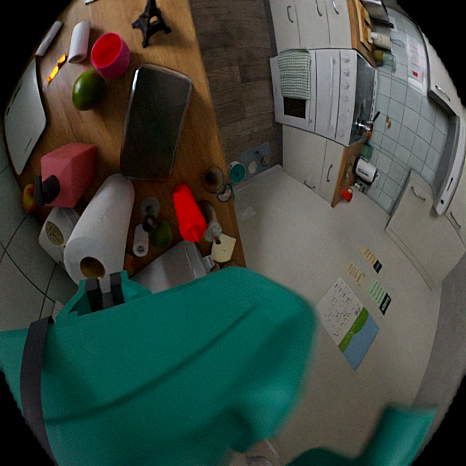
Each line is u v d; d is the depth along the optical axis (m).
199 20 0.441
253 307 0.071
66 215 0.151
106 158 0.213
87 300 0.051
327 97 0.620
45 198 0.071
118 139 0.210
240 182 1.534
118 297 0.069
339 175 0.863
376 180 0.870
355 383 0.384
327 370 0.486
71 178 0.116
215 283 0.081
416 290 0.428
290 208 1.173
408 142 0.404
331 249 0.861
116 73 0.114
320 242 0.917
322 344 0.569
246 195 1.406
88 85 0.082
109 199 0.175
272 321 0.064
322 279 0.768
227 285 0.082
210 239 0.376
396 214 0.623
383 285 0.588
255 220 1.179
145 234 0.337
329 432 0.293
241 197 1.404
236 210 1.305
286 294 0.074
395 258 0.634
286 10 0.350
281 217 1.136
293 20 0.390
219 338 0.051
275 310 0.068
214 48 0.639
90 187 0.216
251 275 0.095
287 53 0.606
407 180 0.505
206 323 0.054
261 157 1.472
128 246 0.360
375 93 0.468
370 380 0.350
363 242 0.807
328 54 0.407
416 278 0.465
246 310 0.066
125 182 0.247
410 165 0.465
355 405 0.317
